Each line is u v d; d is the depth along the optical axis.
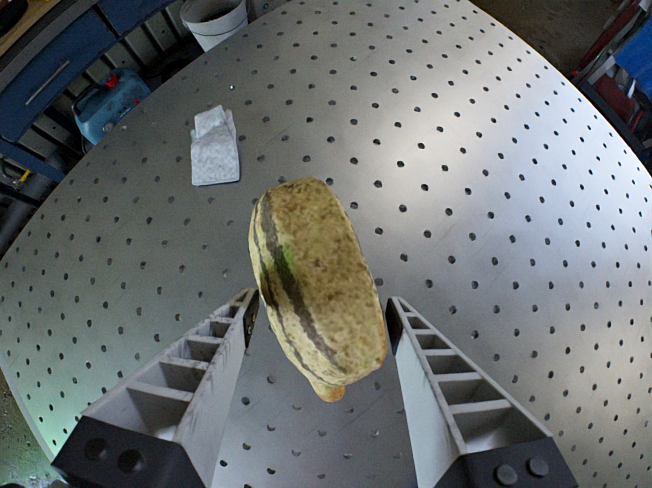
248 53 0.492
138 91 0.993
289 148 0.446
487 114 0.459
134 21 0.561
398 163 0.450
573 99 0.473
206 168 0.423
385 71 0.478
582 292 0.392
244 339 0.090
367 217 0.422
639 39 0.463
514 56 0.493
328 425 0.362
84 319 0.392
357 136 0.449
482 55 0.491
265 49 0.493
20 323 0.387
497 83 0.475
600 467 0.322
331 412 0.366
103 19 0.503
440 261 0.407
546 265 0.403
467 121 0.455
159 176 0.443
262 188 0.433
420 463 0.059
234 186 0.434
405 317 0.093
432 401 0.059
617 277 0.395
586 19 1.563
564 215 0.420
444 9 0.521
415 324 0.095
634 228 0.415
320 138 0.449
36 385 0.363
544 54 1.436
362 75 0.475
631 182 0.434
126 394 0.051
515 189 0.429
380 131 0.451
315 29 0.503
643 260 0.400
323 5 0.520
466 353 0.379
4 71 0.373
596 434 0.338
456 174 0.435
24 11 0.370
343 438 0.358
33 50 0.399
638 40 0.467
